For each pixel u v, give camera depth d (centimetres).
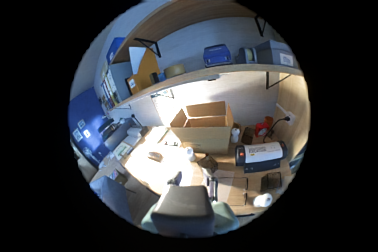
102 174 102.2
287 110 24.4
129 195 72.2
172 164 46.1
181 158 49.0
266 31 14.7
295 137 16.0
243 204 14.9
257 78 36.5
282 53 9.1
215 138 36.7
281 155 19.6
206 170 10.7
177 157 50.4
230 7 11.0
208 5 12.4
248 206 12.8
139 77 37.7
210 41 34.7
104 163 142.5
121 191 52.3
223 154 42.9
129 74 50.7
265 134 38.6
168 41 40.7
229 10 13.6
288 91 21.2
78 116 88.5
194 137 40.4
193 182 33.0
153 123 97.4
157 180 36.7
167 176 38.5
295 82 13.6
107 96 55.0
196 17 22.6
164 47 44.0
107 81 41.2
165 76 34.8
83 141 97.9
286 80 20.7
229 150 43.7
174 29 32.2
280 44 7.4
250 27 18.9
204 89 54.5
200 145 43.9
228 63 22.8
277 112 36.0
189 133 38.3
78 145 73.8
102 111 187.1
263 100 41.8
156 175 39.9
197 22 27.9
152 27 23.2
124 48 29.0
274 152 22.9
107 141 66.3
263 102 42.4
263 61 19.1
